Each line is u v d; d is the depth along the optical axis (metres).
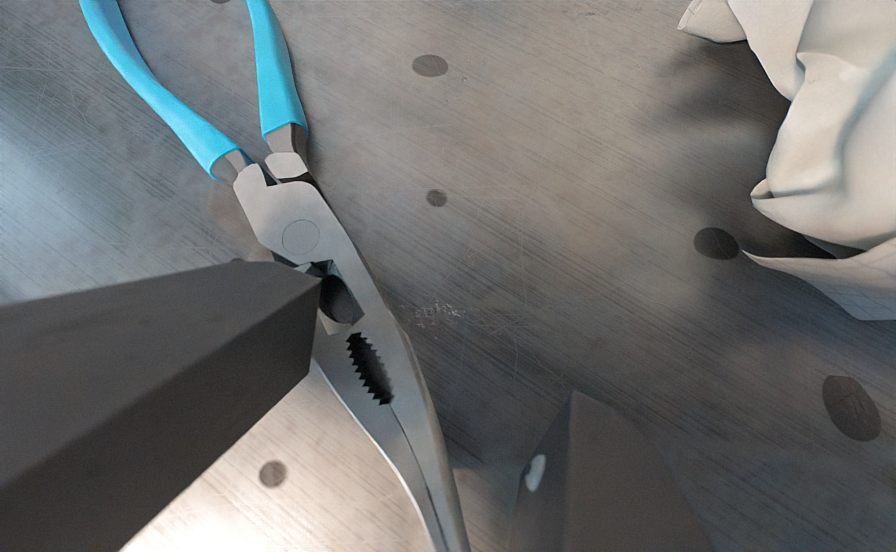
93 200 0.105
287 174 0.094
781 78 0.099
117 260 0.100
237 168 0.095
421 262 0.098
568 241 0.099
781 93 0.102
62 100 0.115
